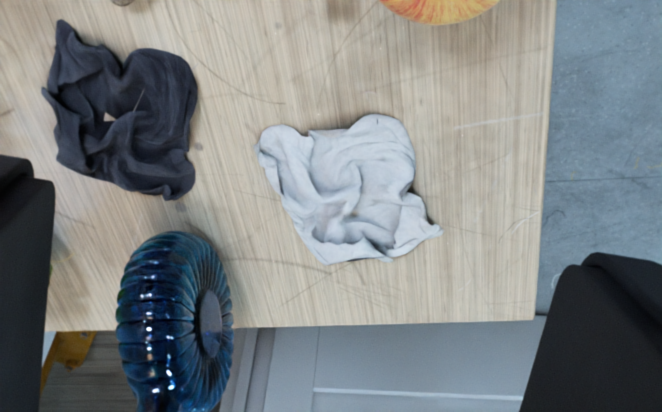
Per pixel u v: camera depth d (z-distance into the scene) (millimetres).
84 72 453
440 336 1861
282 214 532
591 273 62
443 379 1773
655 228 1694
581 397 59
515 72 445
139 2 429
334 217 515
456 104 462
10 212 51
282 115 476
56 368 2203
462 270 559
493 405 1738
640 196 1635
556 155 1575
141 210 538
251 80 460
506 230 529
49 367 1970
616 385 54
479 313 590
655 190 1621
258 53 447
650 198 1637
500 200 511
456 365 1800
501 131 474
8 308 52
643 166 1580
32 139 501
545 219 1696
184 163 500
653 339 51
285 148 485
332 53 444
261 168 506
